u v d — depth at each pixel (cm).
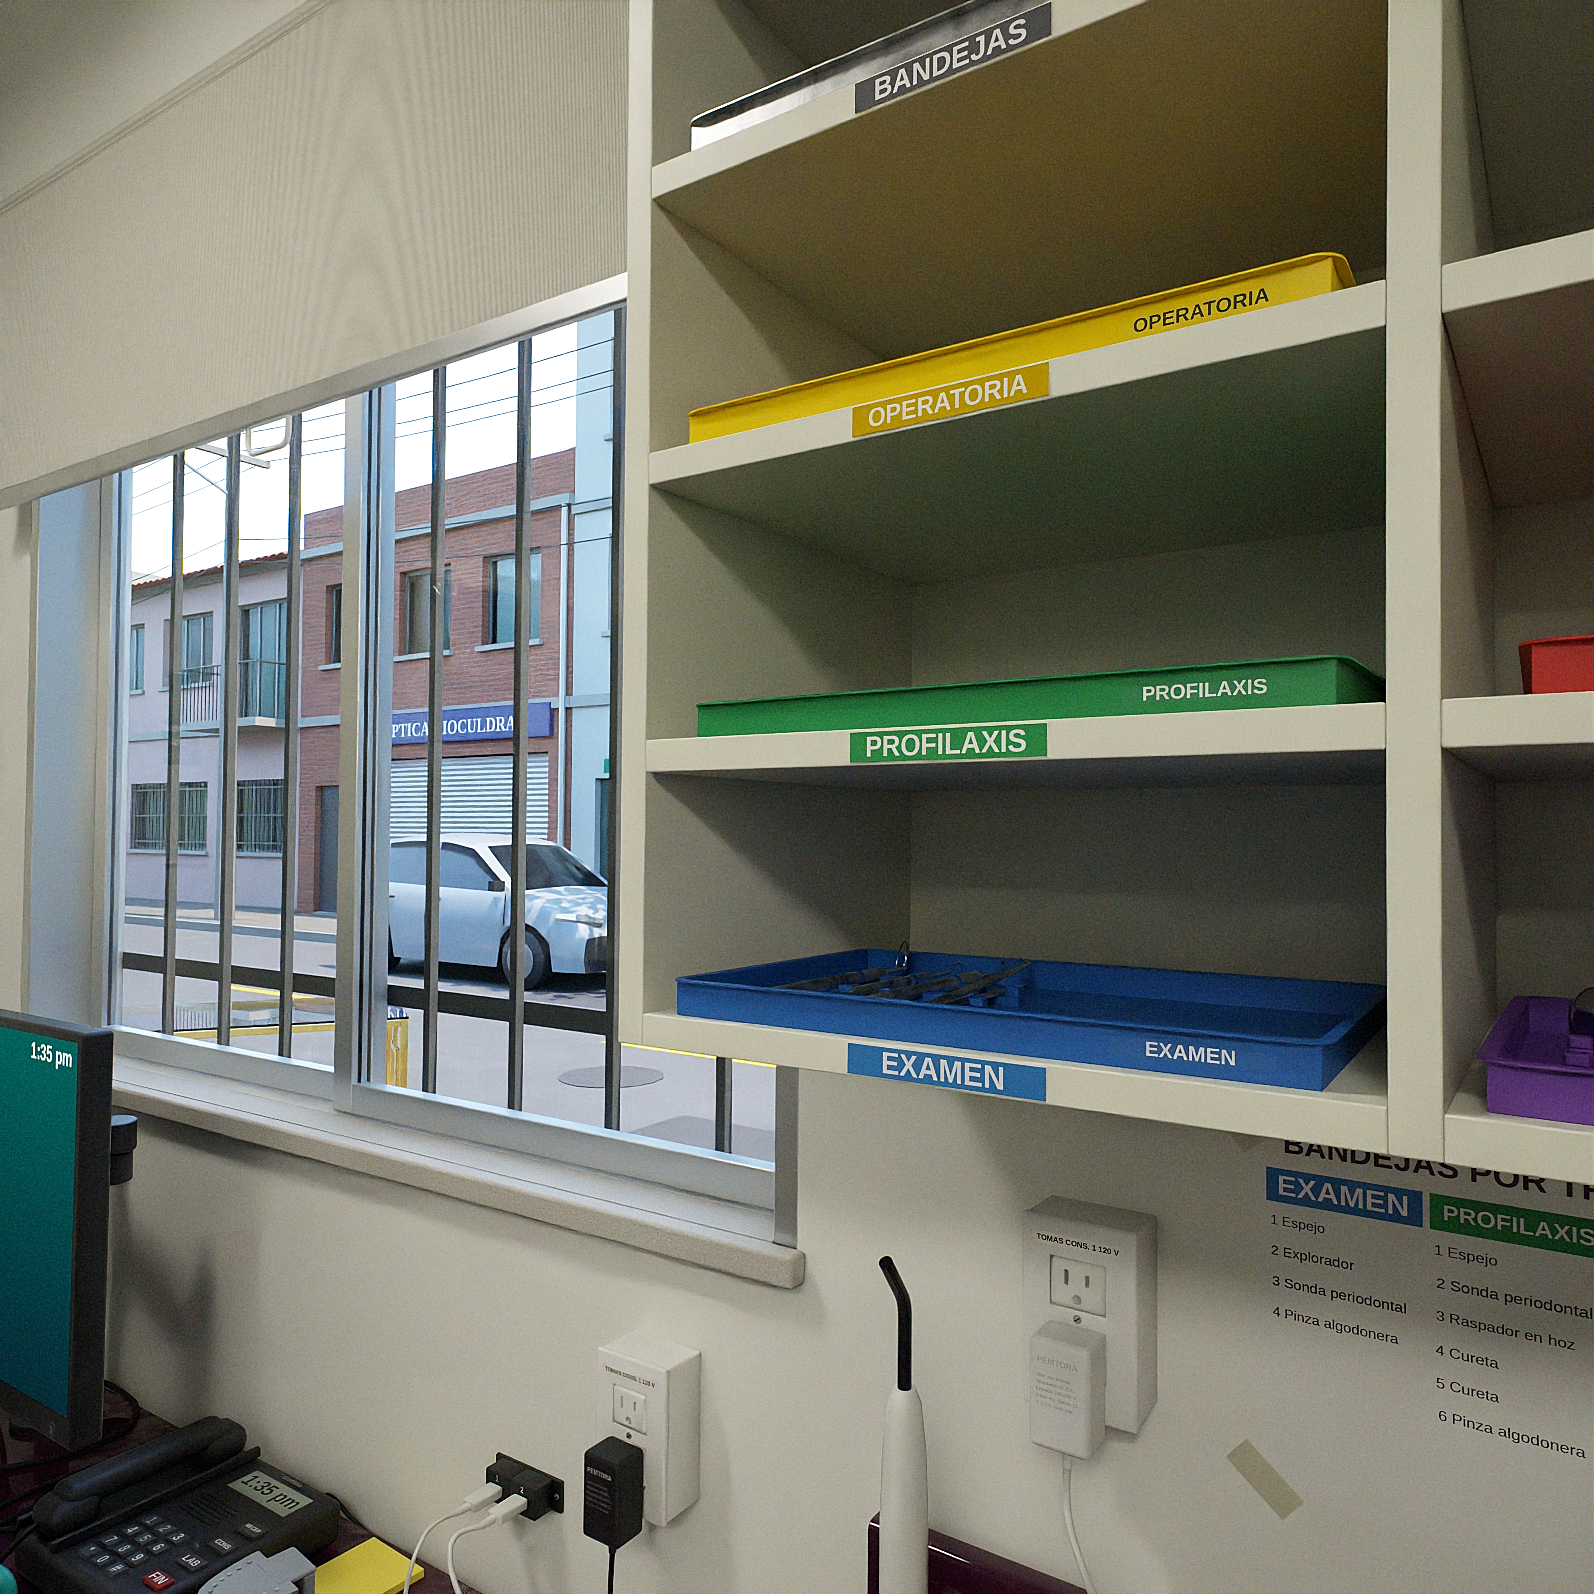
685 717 59.6
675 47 59.4
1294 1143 66.2
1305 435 49.7
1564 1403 58.9
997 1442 75.9
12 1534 108.9
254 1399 122.8
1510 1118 37.1
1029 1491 74.6
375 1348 111.8
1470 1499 61.1
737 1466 87.6
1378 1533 63.5
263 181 119.1
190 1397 129.6
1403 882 38.3
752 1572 86.6
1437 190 38.3
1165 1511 69.8
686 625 59.8
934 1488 78.4
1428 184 38.5
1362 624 64.2
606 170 92.1
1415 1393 62.6
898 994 55.3
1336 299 39.9
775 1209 86.2
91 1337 92.3
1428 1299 62.3
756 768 53.3
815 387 52.9
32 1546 101.1
